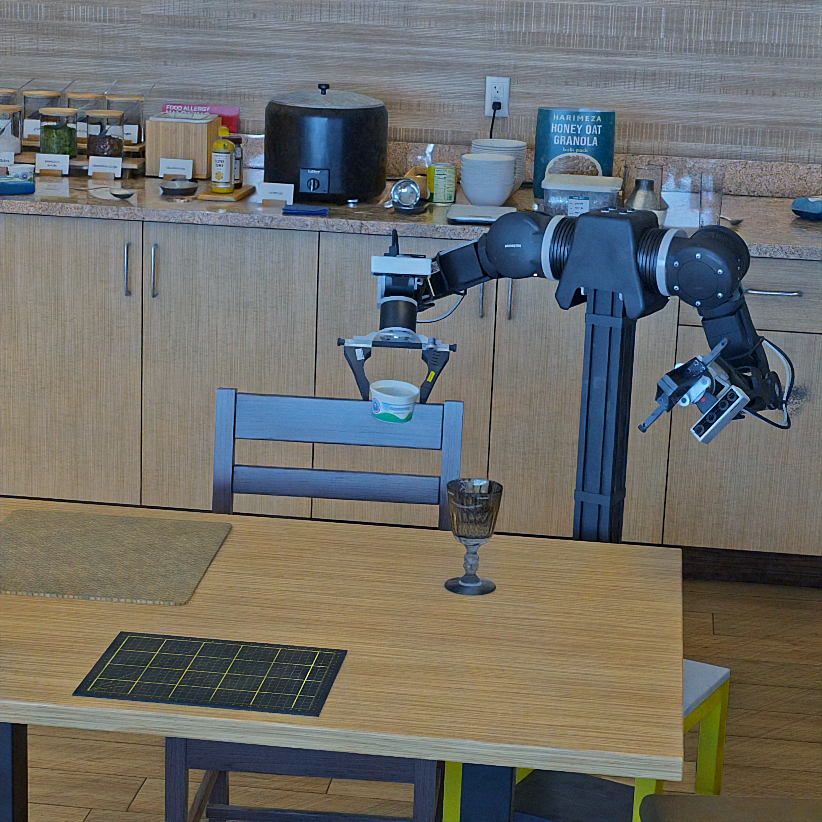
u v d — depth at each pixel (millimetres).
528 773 3564
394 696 2473
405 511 5276
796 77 5732
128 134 5856
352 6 5843
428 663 2584
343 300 5163
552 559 3015
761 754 4215
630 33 5762
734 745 4256
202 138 5662
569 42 5789
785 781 4088
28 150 6045
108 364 5283
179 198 5330
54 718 2413
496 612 2780
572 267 3116
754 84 5752
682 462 5152
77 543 2989
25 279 5257
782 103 5754
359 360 3039
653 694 2511
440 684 2516
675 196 5736
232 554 2980
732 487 5151
